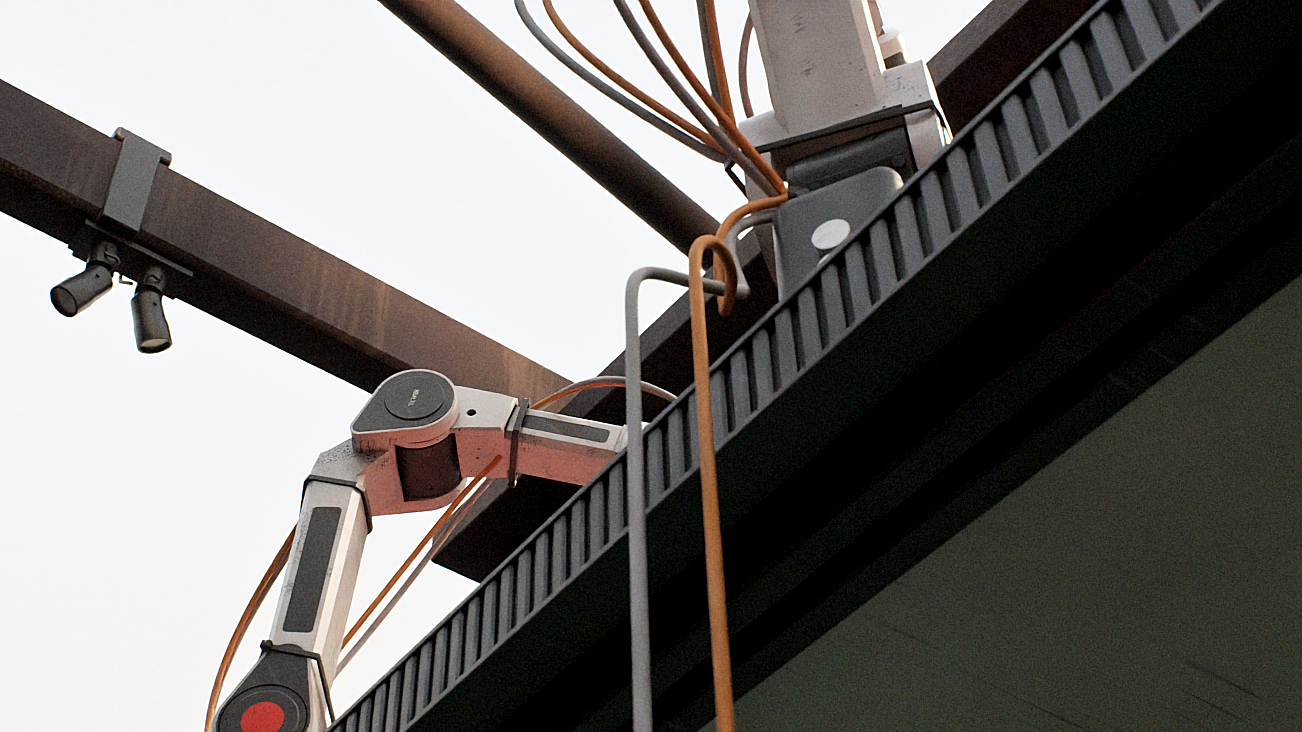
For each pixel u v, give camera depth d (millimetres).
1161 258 529
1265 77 521
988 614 721
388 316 3285
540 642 682
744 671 670
